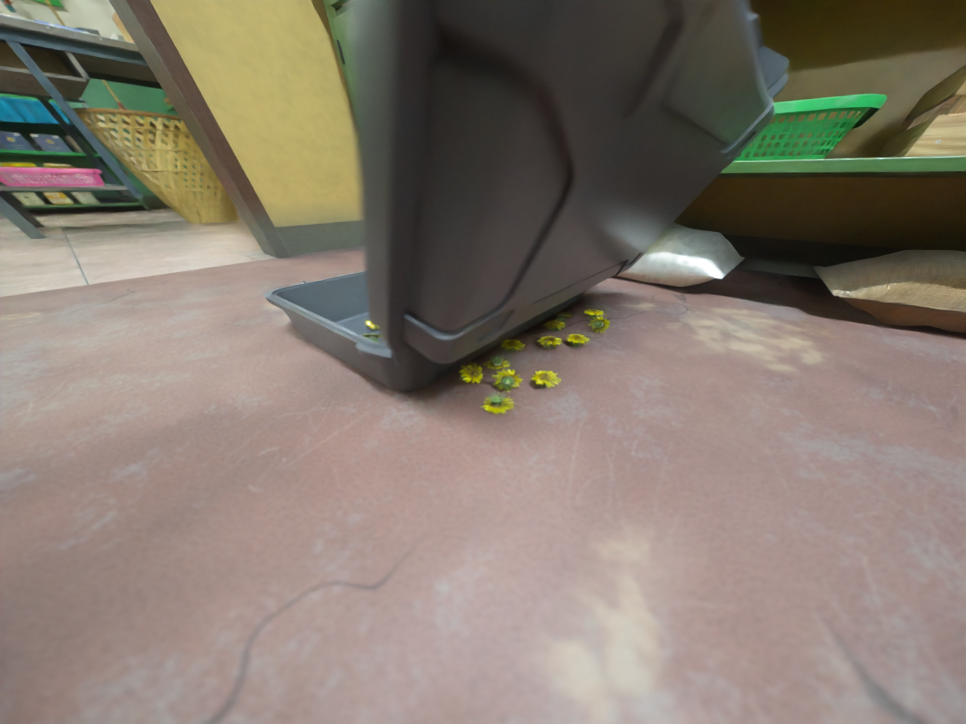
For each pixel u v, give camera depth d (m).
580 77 0.092
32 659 0.150
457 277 0.157
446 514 0.217
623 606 0.170
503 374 0.340
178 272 0.774
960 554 0.196
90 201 2.071
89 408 0.313
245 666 0.148
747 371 0.386
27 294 0.619
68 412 0.308
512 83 0.091
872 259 0.573
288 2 0.704
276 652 0.153
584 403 0.327
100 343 0.437
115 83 2.094
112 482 0.237
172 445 0.271
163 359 0.400
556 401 0.330
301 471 0.248
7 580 0.179
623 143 0.144
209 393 0.337
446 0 0.082
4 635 0.157
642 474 0.248
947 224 0.611
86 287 0.662
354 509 0.219
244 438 0.279
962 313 0.443
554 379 0.345
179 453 0.263
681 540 0.202
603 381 0.364
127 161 1.373
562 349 0.433
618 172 0.167
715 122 0.215
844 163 0.399
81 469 0.248
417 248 0.159
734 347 0.442
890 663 0.151
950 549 0.199
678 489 0.236
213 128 0.706
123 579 0.180
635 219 0.275
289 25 0.722
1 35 0.969
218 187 1.579
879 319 0.513
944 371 0.389
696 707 0.138
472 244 0.138
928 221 0.623
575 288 0.351
